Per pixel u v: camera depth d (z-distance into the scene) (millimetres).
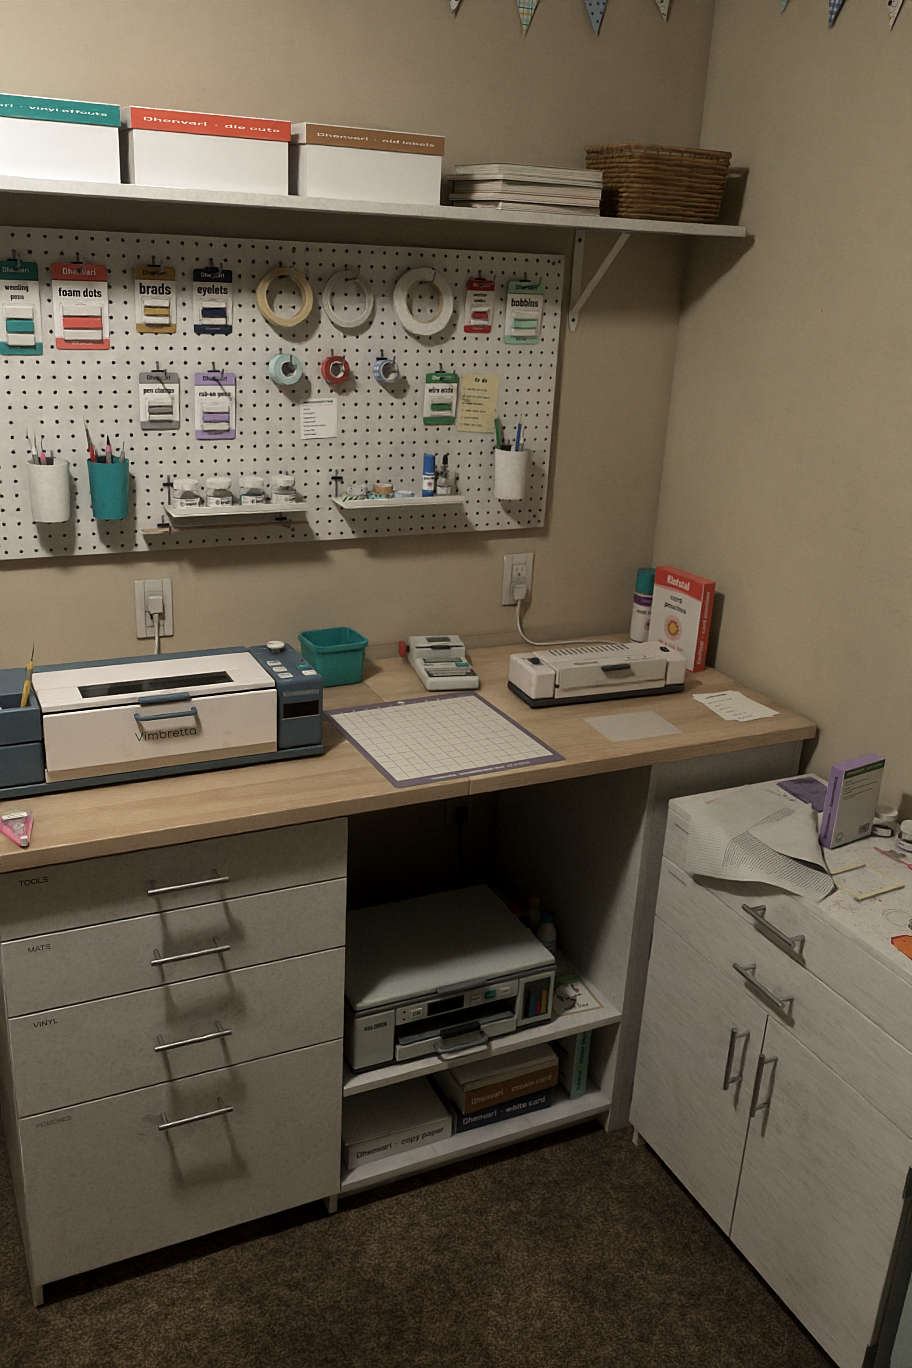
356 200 1952
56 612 2206
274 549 2352
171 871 1832
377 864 2722
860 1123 1816
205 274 2086
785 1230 2012
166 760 1912
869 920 1819
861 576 2178
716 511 2536
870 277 2081
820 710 2314
